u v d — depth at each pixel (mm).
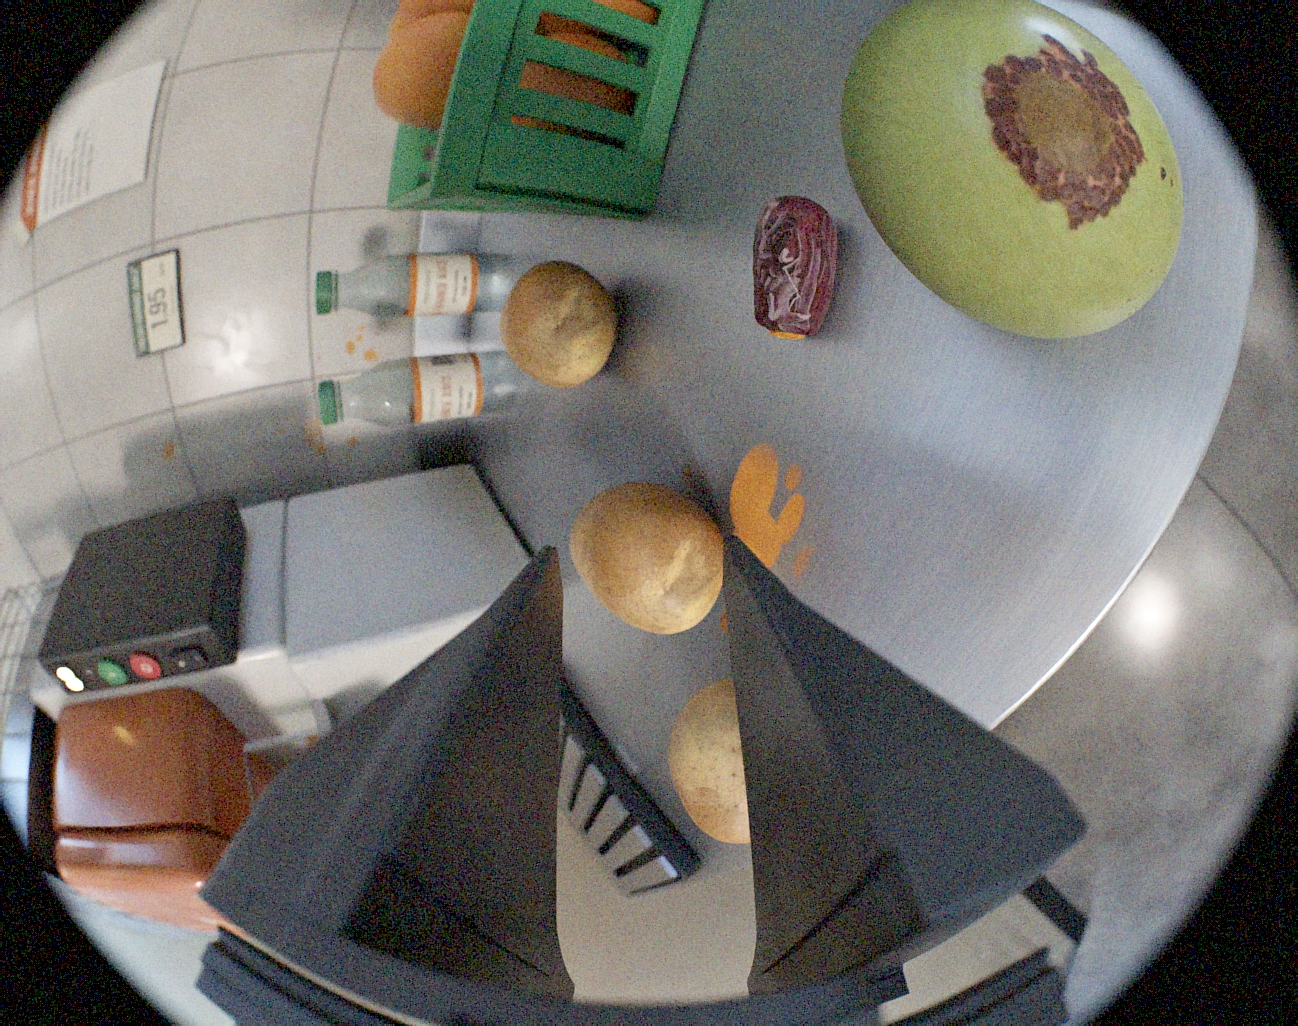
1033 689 89
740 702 75
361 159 289
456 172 131
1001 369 90
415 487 468
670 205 182
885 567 137
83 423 193
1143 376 51
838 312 132
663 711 279
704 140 153
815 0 77
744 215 151
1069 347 70
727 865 250
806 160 119
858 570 146
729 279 167
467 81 104
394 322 429
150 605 176
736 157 143
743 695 72
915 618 128
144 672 156
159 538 225
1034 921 316
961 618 113
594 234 238
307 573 323
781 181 132
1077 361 69
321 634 278
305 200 280
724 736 154
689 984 377
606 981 374
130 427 251
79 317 141
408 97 124
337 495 423
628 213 191
